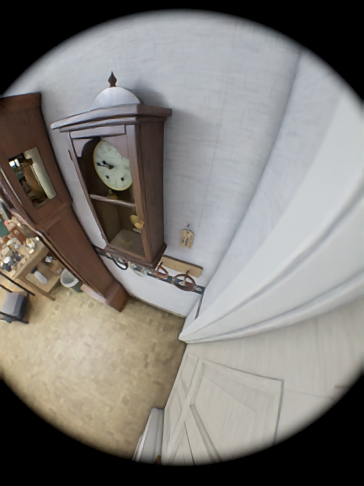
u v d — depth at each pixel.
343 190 0.055
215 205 0.384
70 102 0.258
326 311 0.114
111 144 0.227
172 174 0.359
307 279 0.105
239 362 0.269
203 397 0.339
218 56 0.139
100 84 0.216
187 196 0.394
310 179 0.092
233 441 0.112
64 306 1.391
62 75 0.193
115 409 0.742
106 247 0.538
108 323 1.365
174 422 0.427
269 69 0.129
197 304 0.869
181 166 0.335
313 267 0.093
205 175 0.332
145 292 1.262
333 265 0.083
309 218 0.088
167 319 1.485
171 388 0.965
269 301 0.155
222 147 0.270
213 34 0.109
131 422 0.676
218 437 0.149
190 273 0.665
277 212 0.174
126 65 0.179
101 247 0.881
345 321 0.086
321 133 0.084
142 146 0.229
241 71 0.149
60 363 0.925
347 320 0.084
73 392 0.757
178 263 0.635
